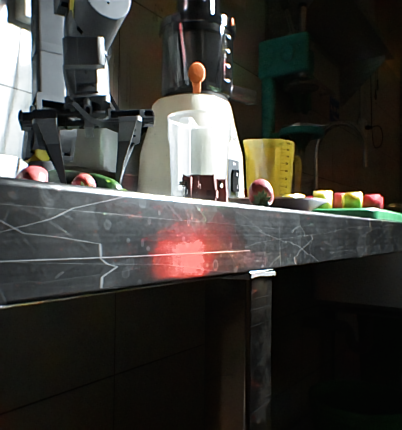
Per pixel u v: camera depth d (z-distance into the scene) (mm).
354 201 699
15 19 918
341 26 2128
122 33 1166
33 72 814
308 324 1940
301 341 2126
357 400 1441
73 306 1037
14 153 916
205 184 508
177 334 1353
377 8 3295
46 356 978
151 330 1257
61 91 807
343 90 2582
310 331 2218
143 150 971
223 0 1565
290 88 1432
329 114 2442
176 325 1349
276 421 1906
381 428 1181
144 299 1234
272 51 1447
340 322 1871
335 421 1221
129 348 1186
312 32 2197
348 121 1875
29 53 944
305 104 1970
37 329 959
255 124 1756
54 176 635
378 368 2287
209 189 508
